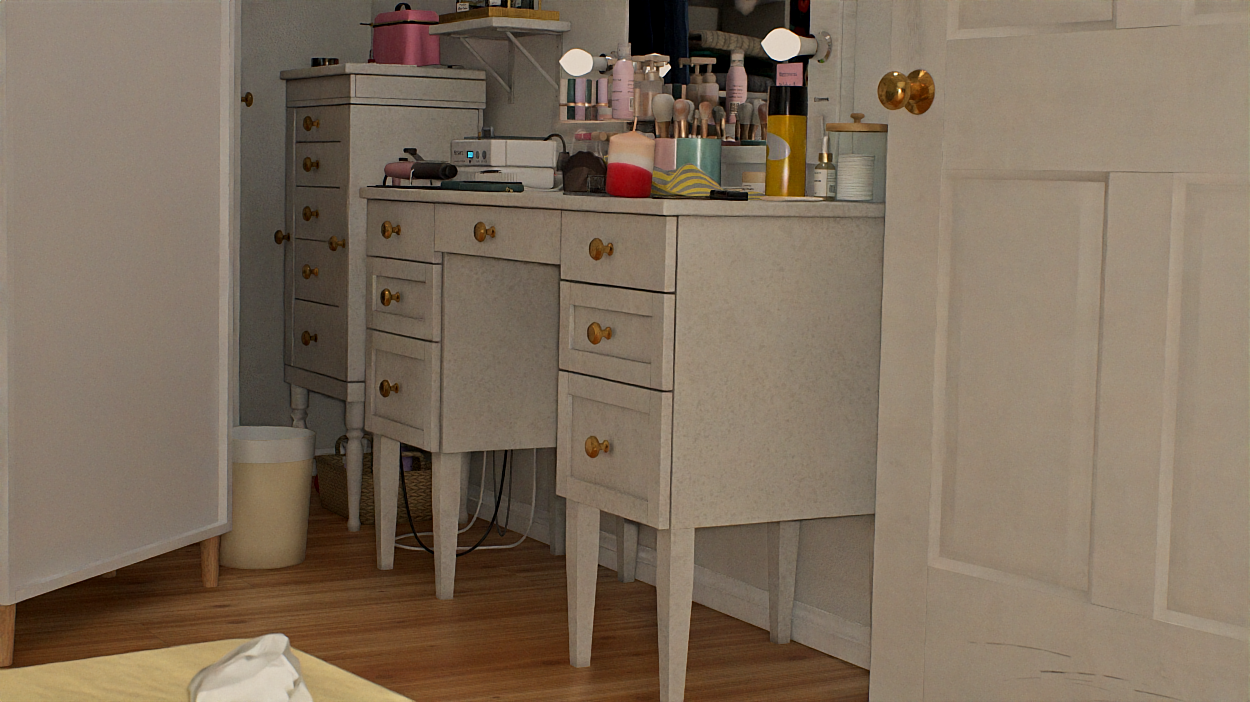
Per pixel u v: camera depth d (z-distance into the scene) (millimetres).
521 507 4282
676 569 2856
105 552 3320
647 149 2913
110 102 3271
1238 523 2344
